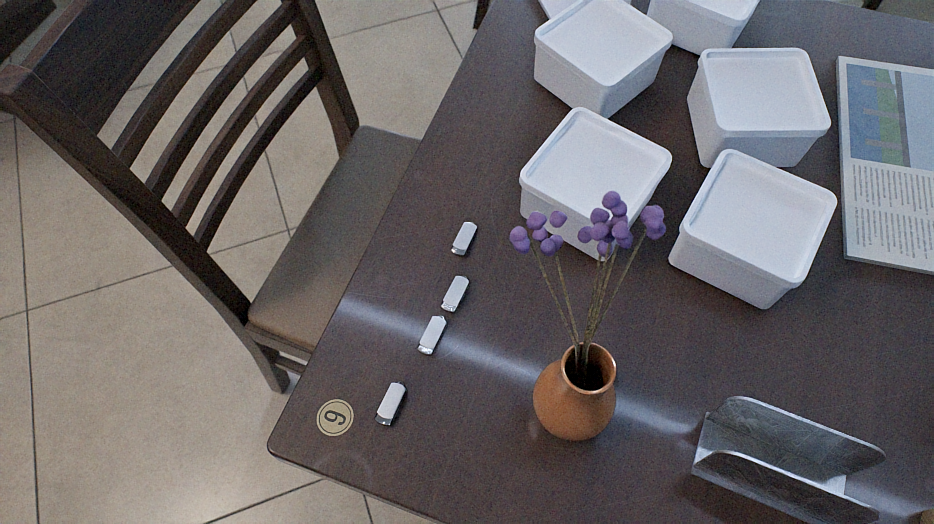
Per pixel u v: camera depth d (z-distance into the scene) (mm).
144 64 722
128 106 1756
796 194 630
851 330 632
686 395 602
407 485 564
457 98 777
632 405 597
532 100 775
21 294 1488
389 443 581
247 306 976
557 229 665
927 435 584
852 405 597
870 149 729
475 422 590
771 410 519
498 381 608
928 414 593
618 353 621
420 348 616
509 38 825
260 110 1749
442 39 1875
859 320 637
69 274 1512
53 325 1451
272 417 1349
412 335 631
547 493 561
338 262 1000
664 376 610
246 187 1628
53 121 624
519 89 783
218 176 1645
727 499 558
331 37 1881
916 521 550
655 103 772
